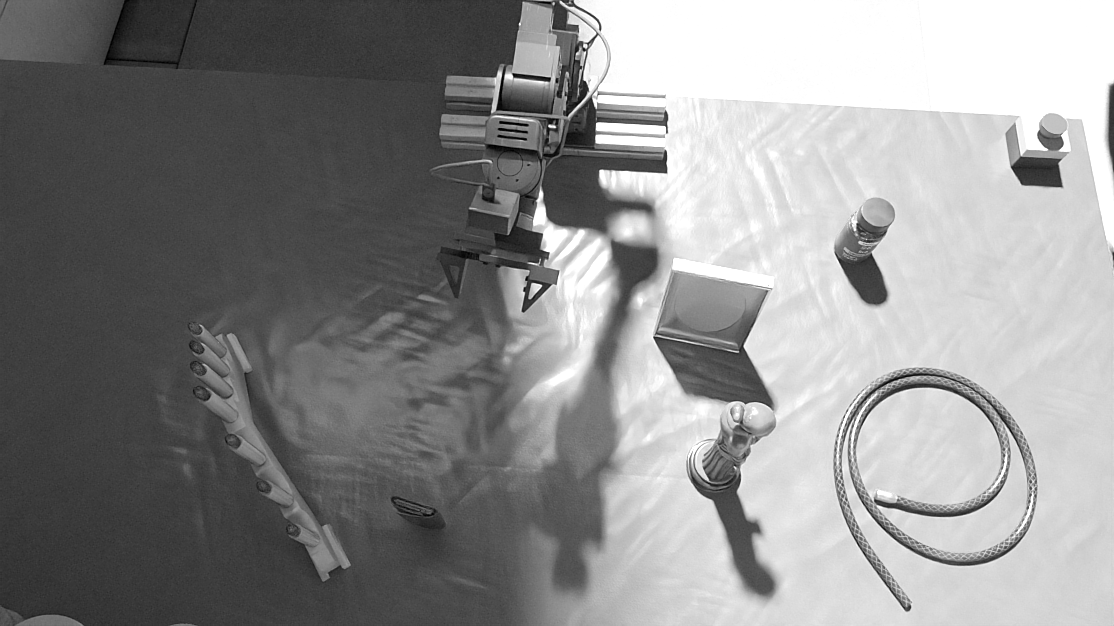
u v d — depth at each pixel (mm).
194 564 1153
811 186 1374
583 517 1177
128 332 1277
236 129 1411
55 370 1255
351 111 1425
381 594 1139
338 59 2555
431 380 1250
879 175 1382
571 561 1156
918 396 1243
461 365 1259
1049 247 1334
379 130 1411
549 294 1302
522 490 1191
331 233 1340
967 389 1235
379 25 2603
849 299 1300
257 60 2553
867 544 1154
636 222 1349
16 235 1337
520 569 1152
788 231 1343
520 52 906
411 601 1136
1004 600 1138
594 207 1358
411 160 1390
